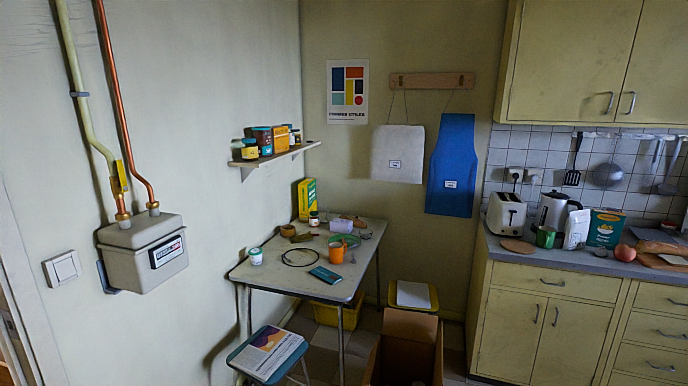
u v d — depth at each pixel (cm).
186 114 132.3
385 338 181.8
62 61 88.9
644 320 151.1
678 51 140.4
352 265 173.7
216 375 167.7
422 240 235.3
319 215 243.8
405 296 196.3
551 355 169.6
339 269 169.8
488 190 211.1
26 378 91.1
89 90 96.2
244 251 181.5
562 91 157.2
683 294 143.3
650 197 185.3
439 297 244.1
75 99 92.8
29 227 85.2
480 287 178.9
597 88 152.7
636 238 175.4
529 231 184.1
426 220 230.1
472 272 224.1
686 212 176.1
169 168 126.7
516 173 197.8
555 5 148.7
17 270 82.8
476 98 198.4
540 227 167.3
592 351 162.6
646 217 188.7
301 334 230.6
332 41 214.8
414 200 228.6
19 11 79.2
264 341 160.0
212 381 165.0
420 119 211.9
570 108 158.2
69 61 88.2
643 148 179.9
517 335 172.2
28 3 80.7
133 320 117.8
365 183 236.2
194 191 140.6
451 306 243.2
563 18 149.2
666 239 169.6
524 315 167.9
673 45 140.4
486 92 195.9
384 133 214.1
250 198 182.2
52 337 91.9
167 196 127.1
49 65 86.1
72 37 87.5
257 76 177.5
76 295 98.1
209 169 148.3
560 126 188.9
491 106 197.2
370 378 153.8
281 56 199.9
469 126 197.9
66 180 92.6
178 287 137.0
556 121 161.6
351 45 211.9
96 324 104.8
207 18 138.4
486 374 184.6
